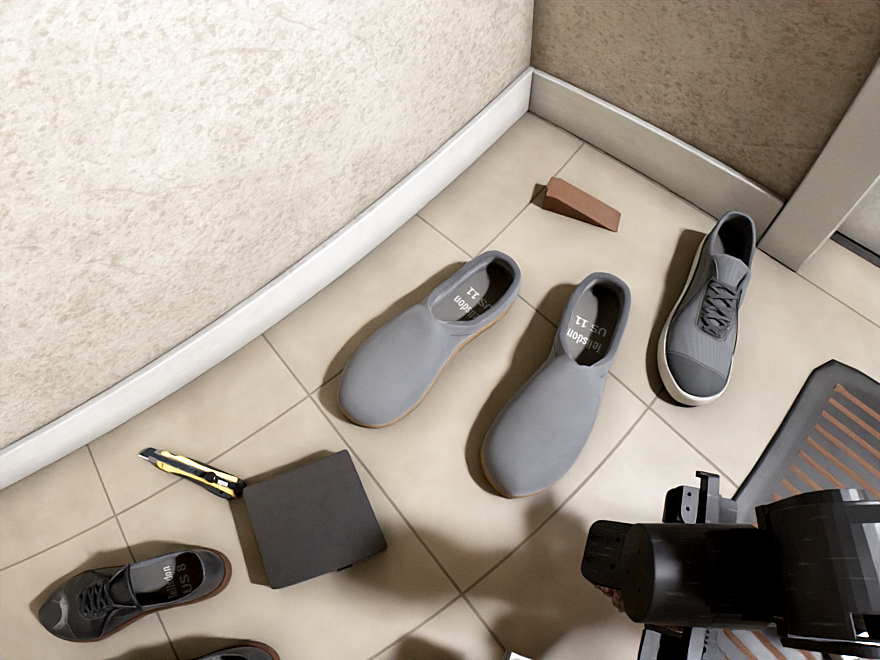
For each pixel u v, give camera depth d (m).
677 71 0.420
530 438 0.379
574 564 0.301
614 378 0.399
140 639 0.439
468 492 0.412
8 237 0.453
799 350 0.274
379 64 0.526
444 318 0.557
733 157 0.380
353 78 0.520
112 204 0.478
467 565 0.359
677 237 0.447
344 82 0.517
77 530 0.574
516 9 0.588
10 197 0.433
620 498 0.316
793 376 0.266
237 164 0.514
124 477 0.609
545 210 0.587
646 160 0.513
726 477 0.260
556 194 0.563
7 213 0.440
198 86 0.449
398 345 0.519
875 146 0.204
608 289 0.449
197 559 0.472
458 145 0.658
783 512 0.102
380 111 0.565
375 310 0.626
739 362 0.315
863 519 0.070
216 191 0.521
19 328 0.515
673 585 0.132
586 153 0.604
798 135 0.288
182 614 0.447
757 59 0.310
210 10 0.416
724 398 0.306
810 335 0.273
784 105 0.295
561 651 0.252
